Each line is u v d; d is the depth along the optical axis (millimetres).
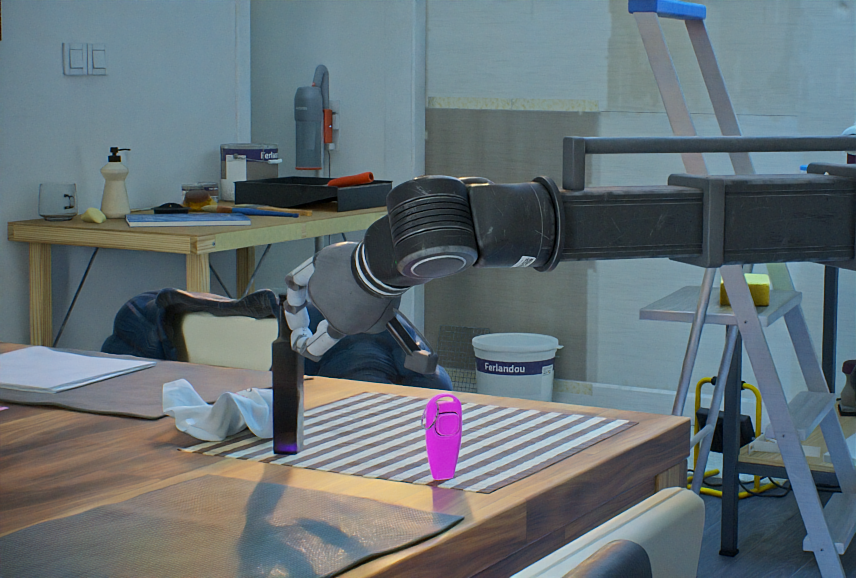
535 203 1415
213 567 1262
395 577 1287
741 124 5246
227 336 2266
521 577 1110
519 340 5467
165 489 1486
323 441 1693
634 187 1491
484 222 1404
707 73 3675
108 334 4369
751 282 3407
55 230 3929
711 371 5362
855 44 5062
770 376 3266
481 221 1405
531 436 1726
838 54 5088
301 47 5893
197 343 2287
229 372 2056
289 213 4199
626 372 5496
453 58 5686
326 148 5828
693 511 1332
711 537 4094
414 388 1983
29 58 4059
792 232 1508
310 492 1481
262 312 2212
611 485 1649
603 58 5438
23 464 1587
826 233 1522
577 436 1729
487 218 1404
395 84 5689
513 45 5580
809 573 3809
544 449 1668
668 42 5332
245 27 4802
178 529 1363
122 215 4101
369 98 5785
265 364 2236
